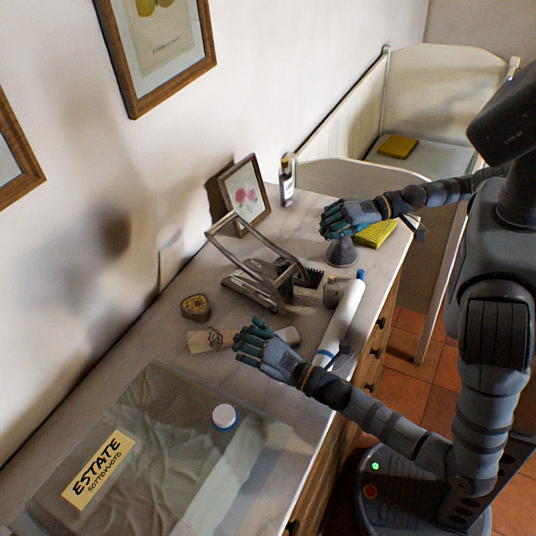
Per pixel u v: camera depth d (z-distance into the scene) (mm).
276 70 1421
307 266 1222
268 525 770
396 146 2478
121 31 834
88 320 984
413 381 2012
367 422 808
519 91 498
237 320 1104
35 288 834
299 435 881
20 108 709
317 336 1050
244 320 1102
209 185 1264
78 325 961
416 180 1458
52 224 827
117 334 1088
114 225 972
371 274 1182
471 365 598
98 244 945
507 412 617
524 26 2917
